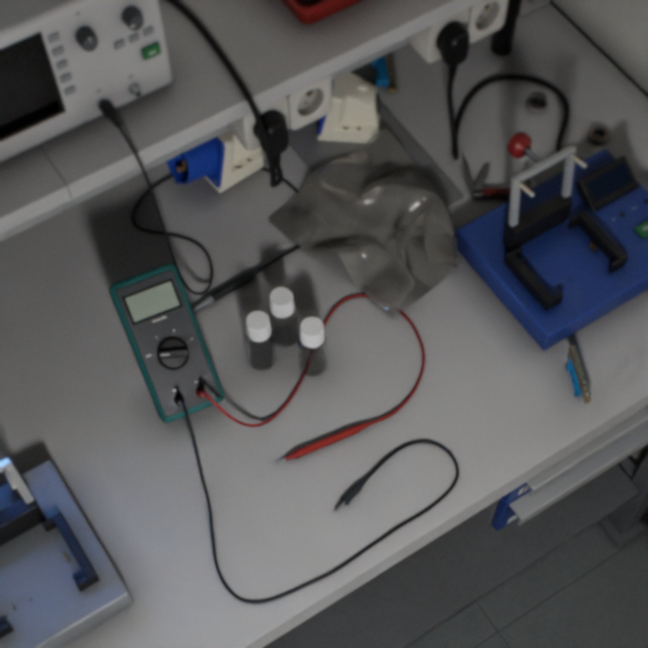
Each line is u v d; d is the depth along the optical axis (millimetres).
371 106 1459
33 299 1387
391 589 1949
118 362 1346
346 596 1943
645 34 1500
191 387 1269
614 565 2196
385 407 1318
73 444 1295
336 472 1279
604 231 1381
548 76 1561
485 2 1299
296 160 1491
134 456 1288
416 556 1977
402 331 1367
